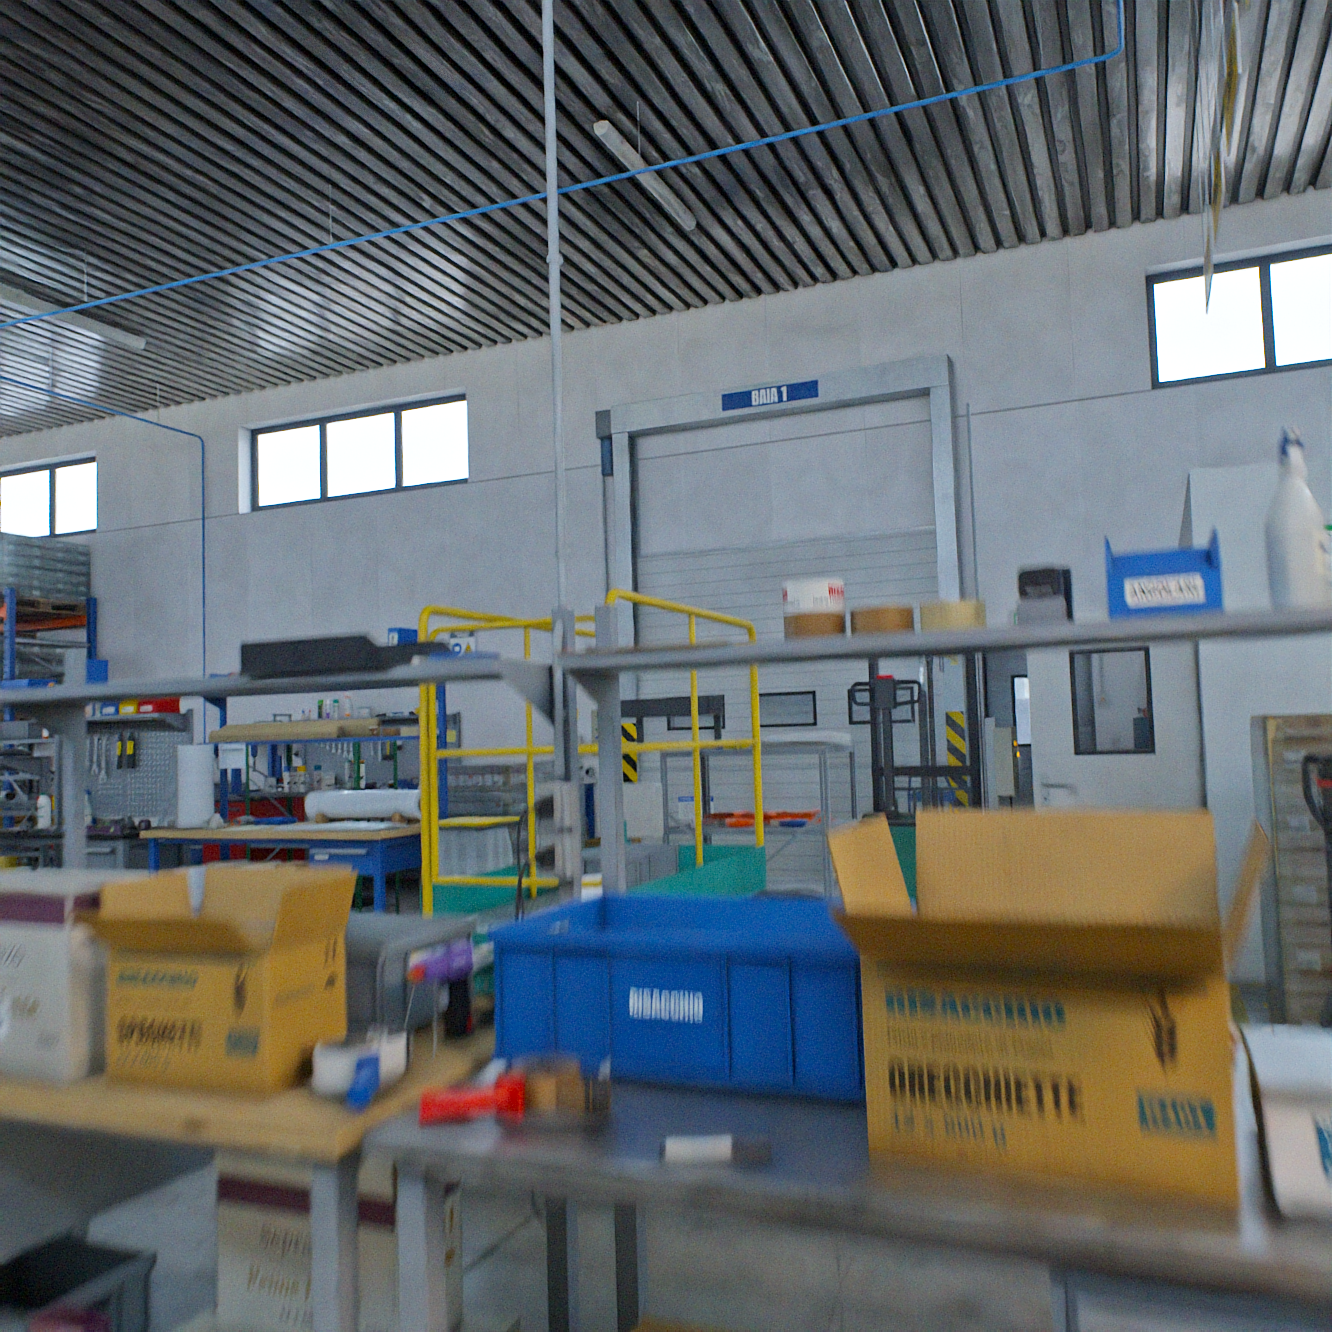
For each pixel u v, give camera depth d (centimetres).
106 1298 231.2
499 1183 147.4
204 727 1264.3
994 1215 119.3
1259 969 586.2
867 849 152.8
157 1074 172.7
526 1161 141.0
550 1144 143.9
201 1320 213.4
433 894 386.7
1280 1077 127.1
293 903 170.6
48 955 179.7
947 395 947.0
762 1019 161.2
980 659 703.2
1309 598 160.0
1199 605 158.5
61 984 178.1
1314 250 882.2
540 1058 160.4
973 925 121.1
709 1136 145.0
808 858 979.8
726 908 203.3
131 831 712.5
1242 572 597.5
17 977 182.5
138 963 174.8
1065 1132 126.2
